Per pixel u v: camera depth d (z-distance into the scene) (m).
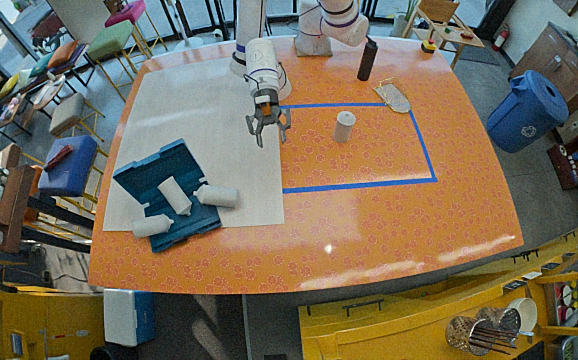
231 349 1.291
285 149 0.906
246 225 0.794
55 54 1.831
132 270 0.731
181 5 2.069
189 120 0.971
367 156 0.891
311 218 0.803
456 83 1.070
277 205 0.819
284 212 0.812
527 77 1.292
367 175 0.861
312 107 0.985
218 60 1.124
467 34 1.291
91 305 1.150
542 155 1.815
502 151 1.824
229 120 0.963
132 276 0.723
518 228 0.757
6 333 0.490
